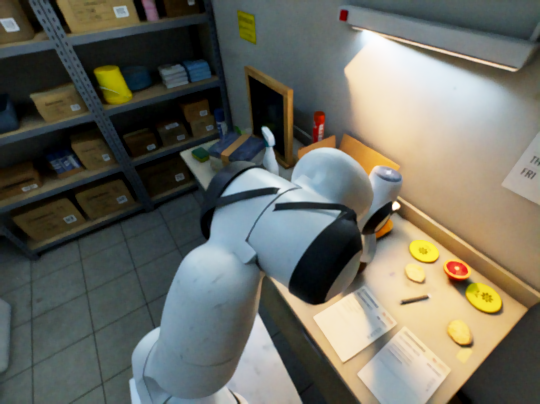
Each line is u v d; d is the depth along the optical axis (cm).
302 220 28.9
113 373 155.4
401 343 78.5
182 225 232.8
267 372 74.5
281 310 156.1
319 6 105.7
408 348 77.6
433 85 82.2
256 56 159.6
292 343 143.4
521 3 59.3
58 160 193.0
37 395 149.0
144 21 171.8
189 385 31.2
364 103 107.1
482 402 122.0
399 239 104.9
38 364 159.9
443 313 84.5
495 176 78.3
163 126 219.9
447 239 98.8
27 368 158.7
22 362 160.9
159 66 203.3
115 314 179.7
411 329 81.5
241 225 30.8
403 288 90.7
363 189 38.3
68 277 200.4
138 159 212.7
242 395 71.0
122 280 197.3
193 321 27.0
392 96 95.4
